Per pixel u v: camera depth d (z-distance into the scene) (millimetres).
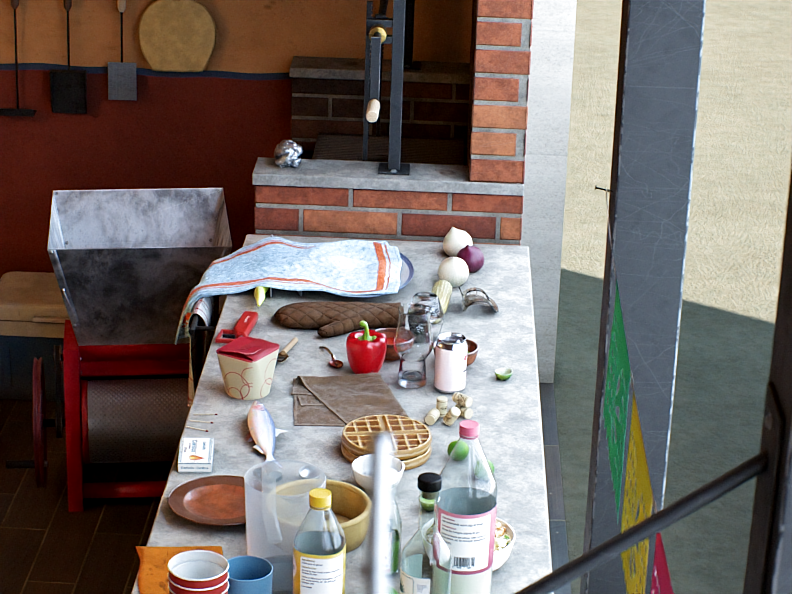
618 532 2772
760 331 6984
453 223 5013
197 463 3747
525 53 4851
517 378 4231
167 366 5572
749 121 9544
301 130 6039
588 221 8044
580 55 10635
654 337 2666
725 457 6008
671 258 2625
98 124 6215
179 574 3139
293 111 6018
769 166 8858
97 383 5516
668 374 2684
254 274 4689
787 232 1265
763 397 6442
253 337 4393
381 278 4678
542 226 6297
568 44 6083
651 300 2647
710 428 6203
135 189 5672
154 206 5677
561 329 6939
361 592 3352
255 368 4038
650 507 1928
